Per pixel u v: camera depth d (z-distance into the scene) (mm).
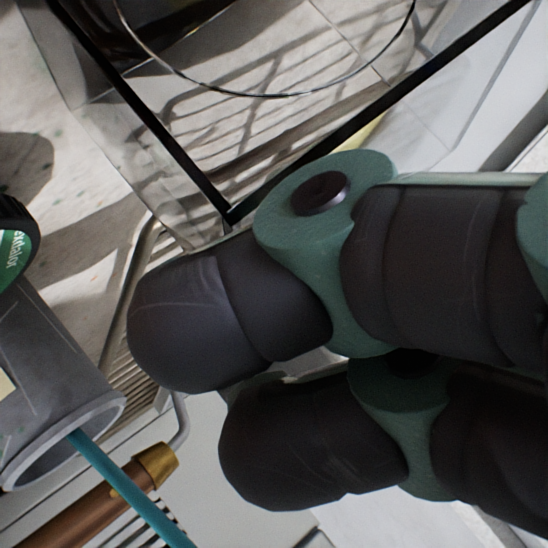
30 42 190
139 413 471
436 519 710
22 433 243
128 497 229
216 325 63
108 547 502
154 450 397
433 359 66
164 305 64
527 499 58
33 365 251
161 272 66
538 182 51
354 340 64
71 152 245
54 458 279
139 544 508
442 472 63
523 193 51
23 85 202
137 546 507
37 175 242
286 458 67
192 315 63
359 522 826
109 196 290
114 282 368
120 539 506
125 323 295
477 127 464
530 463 57
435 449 63
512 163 437
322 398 68
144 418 548
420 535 745
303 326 63
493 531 626
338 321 63
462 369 64
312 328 63
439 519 706
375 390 66
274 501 69
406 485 70
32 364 251
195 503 531
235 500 540
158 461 393
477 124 463
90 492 382
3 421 245
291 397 69
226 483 543
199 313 63
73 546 368
